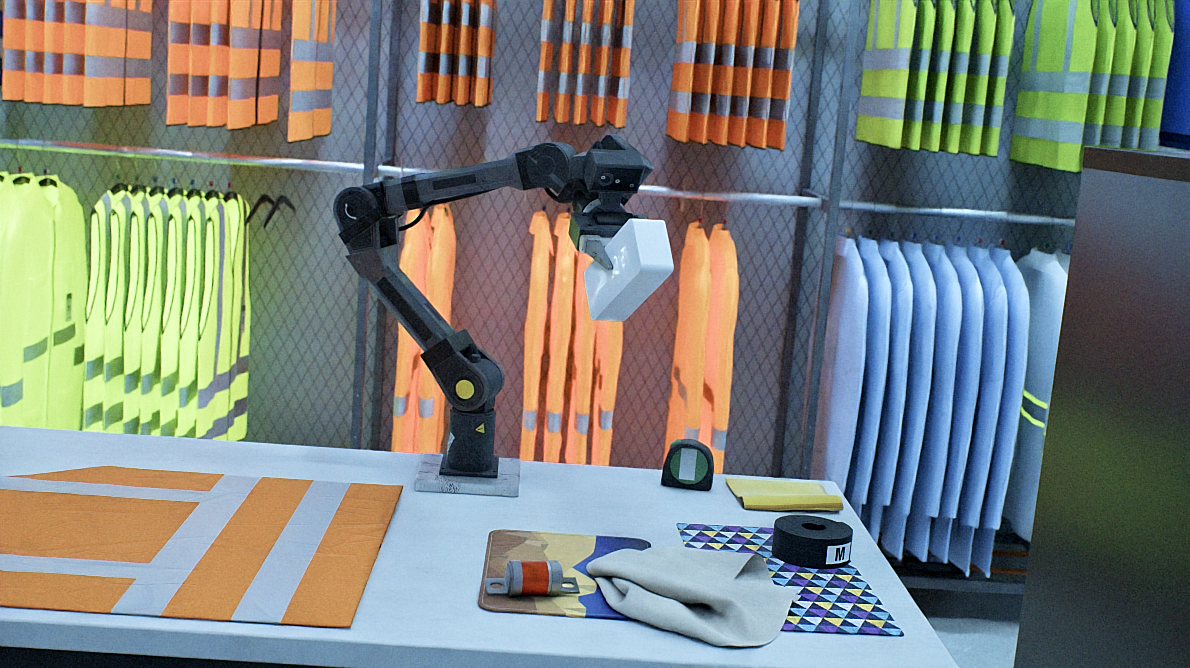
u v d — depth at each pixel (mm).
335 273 3967
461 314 4024
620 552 1645
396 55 3844
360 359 3564
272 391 4053
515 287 4013
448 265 3667
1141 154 1961
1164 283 1909
